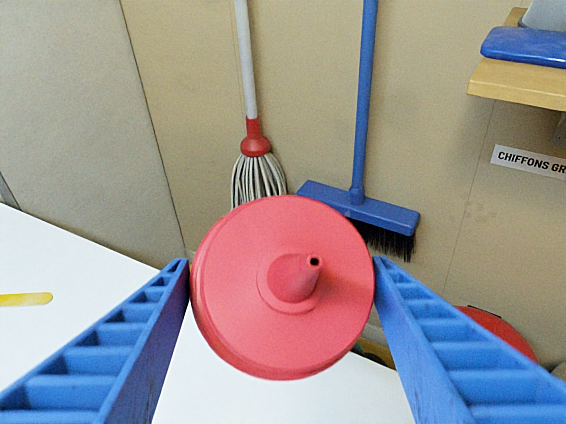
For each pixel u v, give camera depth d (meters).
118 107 1.163
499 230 0.927
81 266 0.578
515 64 0.538
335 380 0.443
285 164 1.121
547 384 0.078
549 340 1.030
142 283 0.551
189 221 1.493
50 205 1.074
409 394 0.097
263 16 0.910
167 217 1.466
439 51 0.779
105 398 0.080
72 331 0.504
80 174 1.122
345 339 0.115
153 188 1.367
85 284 0.555
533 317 1.014
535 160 0.806
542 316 1.000
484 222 0.934
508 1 0.686
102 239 1.249
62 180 1.082
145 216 1.373
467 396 0.080
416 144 0.907
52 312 0.526
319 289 0.114
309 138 1.035
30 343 0.495
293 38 0.905
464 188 0.911
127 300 0.109
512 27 0.595
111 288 0.548
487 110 0.797
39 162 1.017
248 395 0.437
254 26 0.934
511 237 0.923
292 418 0.418
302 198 0.122
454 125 0.844
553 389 0.077
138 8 1.063
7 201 0.980
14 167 0.969
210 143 1.214
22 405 0.080
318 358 0.113
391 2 0.772
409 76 0.832
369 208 0.987
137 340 0.098
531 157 0.806
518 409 0.071
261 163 1.060
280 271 0.101
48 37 0.950
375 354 1.331
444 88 0.813
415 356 0.093
